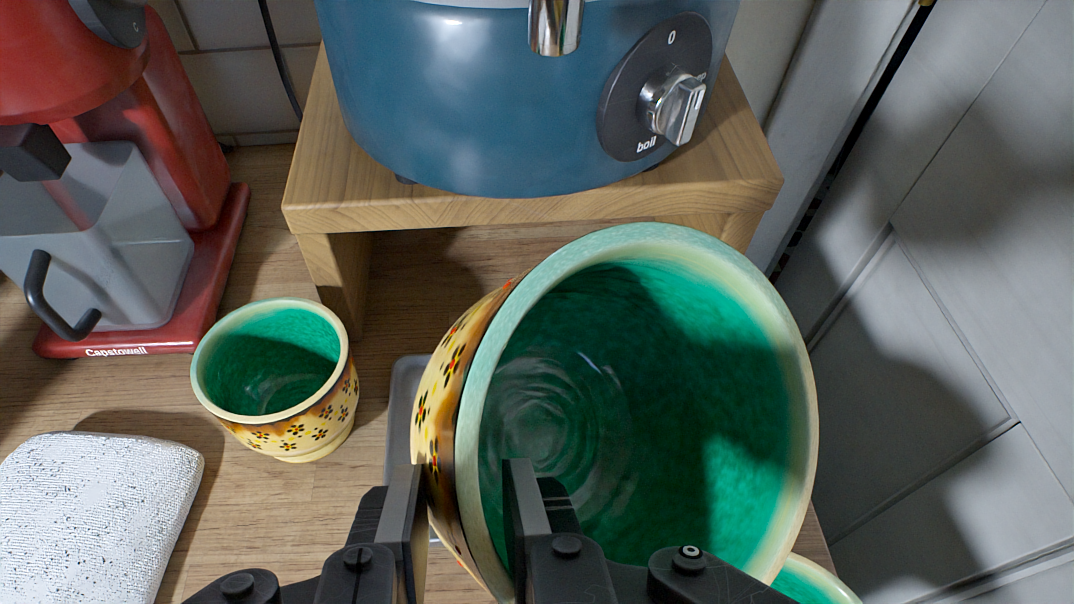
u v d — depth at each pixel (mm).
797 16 495
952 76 469
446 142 281
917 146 509
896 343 568
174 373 439
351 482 382
